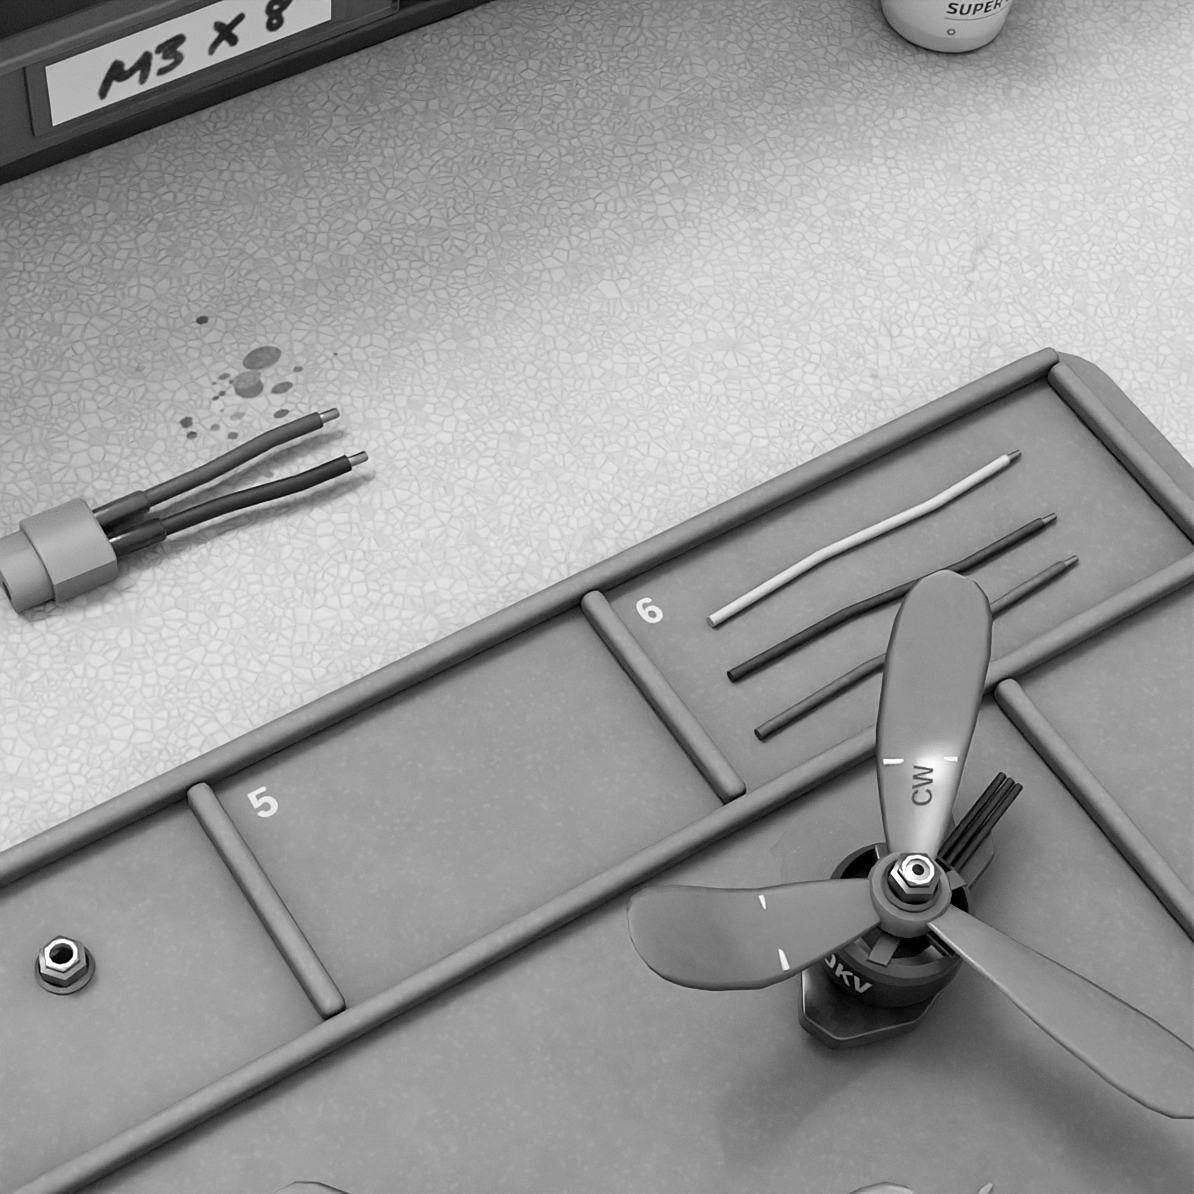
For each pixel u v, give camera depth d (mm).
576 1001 454
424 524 515
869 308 560
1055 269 572
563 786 480
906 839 442
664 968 405
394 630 500
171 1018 445
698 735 482
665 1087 447
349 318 544
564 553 514
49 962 442
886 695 454
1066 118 601
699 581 510
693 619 504
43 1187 419
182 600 499
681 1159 439
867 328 557
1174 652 511
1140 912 476
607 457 529
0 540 493
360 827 470
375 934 458
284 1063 436
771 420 539
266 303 544
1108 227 582
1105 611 508
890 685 454
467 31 598
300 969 447
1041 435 540
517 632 496
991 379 540
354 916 460
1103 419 537
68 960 449
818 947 430
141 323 538
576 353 545
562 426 533
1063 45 615
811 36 608
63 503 500
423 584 507
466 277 554
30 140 547
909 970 435
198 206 558
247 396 529
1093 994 429
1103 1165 446
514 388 537
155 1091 437
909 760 451
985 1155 445
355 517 514
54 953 450
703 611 506
